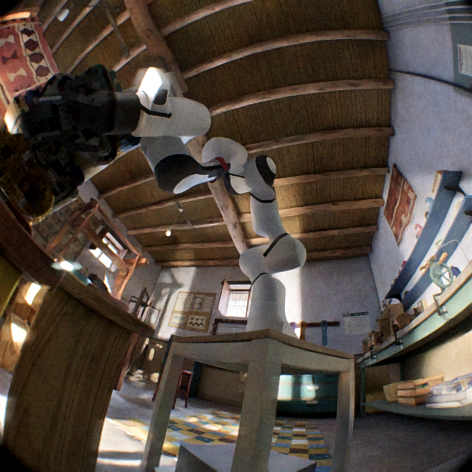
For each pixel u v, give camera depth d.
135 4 0.860
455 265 0.959
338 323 2.852
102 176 3.050
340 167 2.371
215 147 0.540
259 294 0.559
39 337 0.225
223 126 2.232
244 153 0.651
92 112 0.211
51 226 2.304
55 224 2.384
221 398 2.507
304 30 1.244
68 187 0.293
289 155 2.394
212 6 1.070
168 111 0.295
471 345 0.594
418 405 0.620
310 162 2.415
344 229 3.074
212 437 0.832
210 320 3.660
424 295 1.431
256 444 0.160
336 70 1.499
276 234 0.664
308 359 0.308
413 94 1.087
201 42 1.469
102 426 0.254
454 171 0.818
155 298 4.451
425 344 1.180
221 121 2.185
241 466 0.139
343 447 0.246
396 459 0.287
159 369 3.100
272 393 0.221
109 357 0.372
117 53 1.489
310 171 2.507
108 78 0.292
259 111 2.031
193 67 1.637
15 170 0.177
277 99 1.893
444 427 0.330
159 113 0.276
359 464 0.370
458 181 0.837
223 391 2.593
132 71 1.706
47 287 0.130
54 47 1.096
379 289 2.860
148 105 0.260
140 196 3.309
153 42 1.220
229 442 0.785
